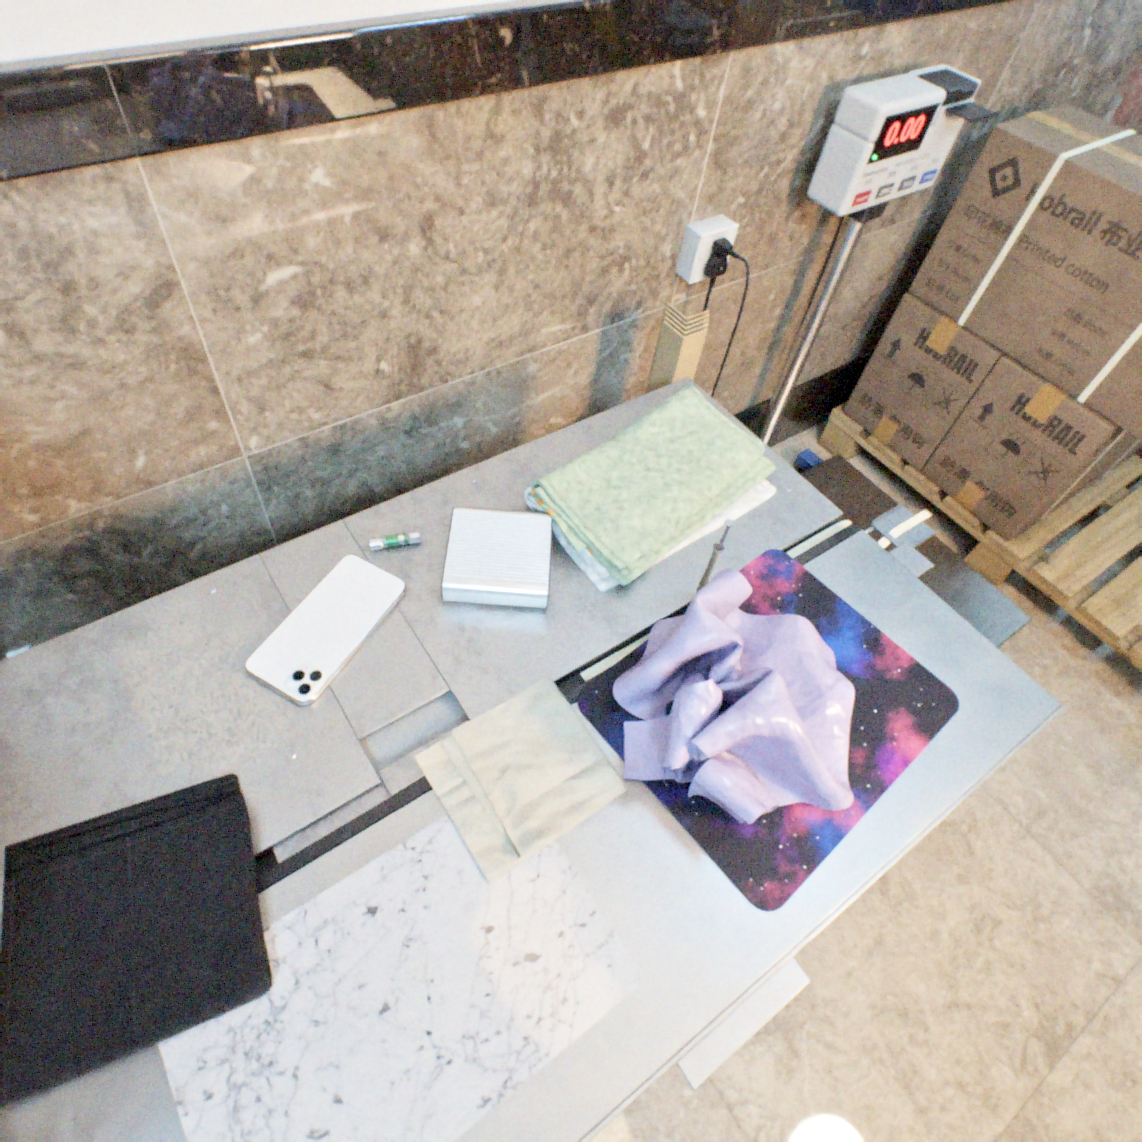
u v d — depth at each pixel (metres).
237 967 0.493
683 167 1.093
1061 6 1.357
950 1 1.160
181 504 0.996
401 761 0.613
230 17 0.668
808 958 1.230
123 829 0.551
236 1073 0.475
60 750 0.596
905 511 1.053
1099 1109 1.131
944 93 1.127
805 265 1.472
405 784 0.601
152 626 0.672
